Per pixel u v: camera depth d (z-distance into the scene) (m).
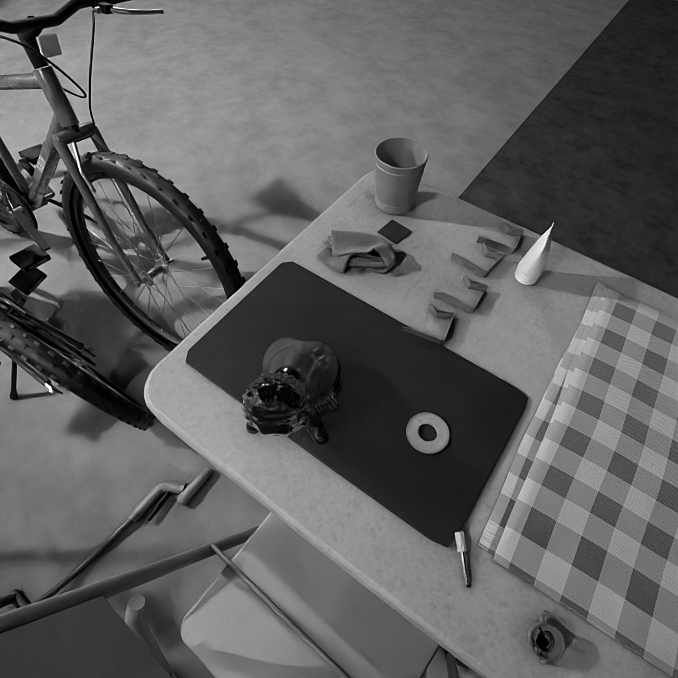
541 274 0.652
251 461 0.510
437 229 0.729
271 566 0.714
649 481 0.497
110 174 1.005
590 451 0.516
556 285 0.665
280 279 0.658
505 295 0.652
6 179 1.408
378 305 0.639
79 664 0.387
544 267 0.685
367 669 0.639
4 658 0.346
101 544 1.104
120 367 1.410
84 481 1.208
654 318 0.626
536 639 0.407
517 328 0.619
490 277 0.672
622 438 0.525
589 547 0.457
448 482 0.495
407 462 0.507
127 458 1.246
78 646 0.403
